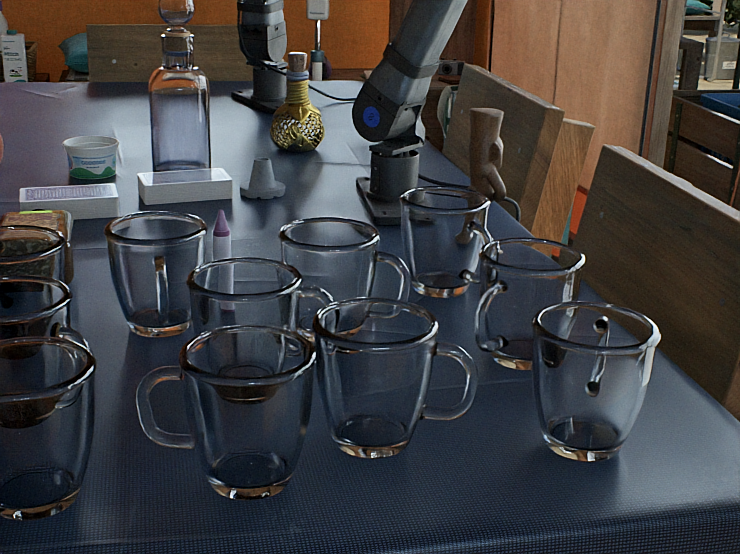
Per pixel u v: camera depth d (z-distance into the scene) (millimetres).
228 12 4079
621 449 762
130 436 759
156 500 681
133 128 1694
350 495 692
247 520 660
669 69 2987
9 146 1556
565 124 1492
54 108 1821
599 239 1220
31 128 1672
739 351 936
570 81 3535
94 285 1038
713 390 965
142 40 2148
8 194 1324
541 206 1530
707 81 6935
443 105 3641
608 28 3243
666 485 712
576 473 727
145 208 1285
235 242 1174
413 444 760
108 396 817
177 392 827
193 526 652
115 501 679
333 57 4237
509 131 1559
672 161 3228
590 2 3329
